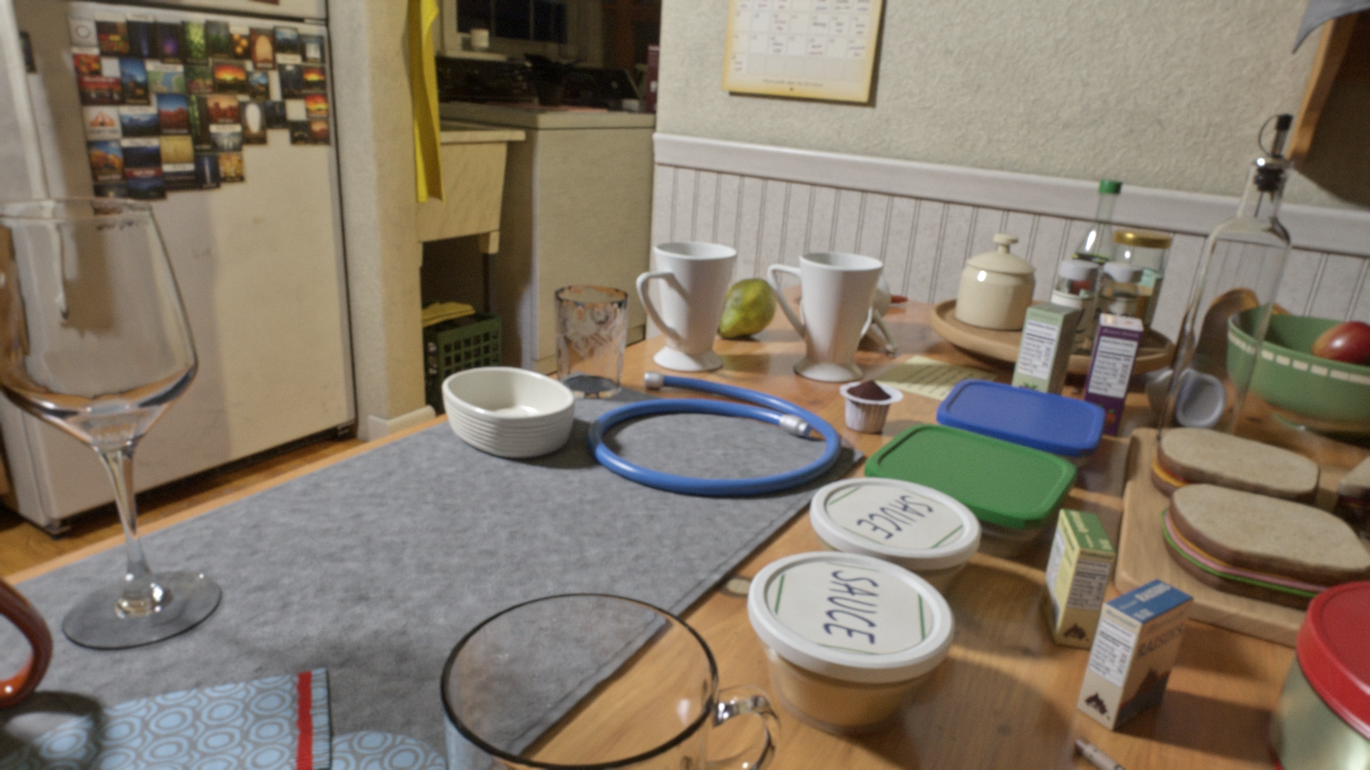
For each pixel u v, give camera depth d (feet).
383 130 7.345
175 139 6.277
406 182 7.678
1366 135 4.000
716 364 3.263
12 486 6.425
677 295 3.122
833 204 5.355
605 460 2.327
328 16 7.121
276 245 7.162
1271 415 3.219
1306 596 1.835
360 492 2.124
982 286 3.672
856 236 5.337
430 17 7.218
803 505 2.224
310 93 7.093
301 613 1.652
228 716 1.377
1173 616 1.508
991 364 3.578
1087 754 1.442
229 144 6.622
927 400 3.100
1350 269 4.147
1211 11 4.166
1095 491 2.470
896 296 4.426
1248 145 4.234
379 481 2.185
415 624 1.646
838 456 2.473
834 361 3.224
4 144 5.421
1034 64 4.609
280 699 1.421
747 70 5.366
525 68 10.618
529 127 9.212
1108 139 4.529
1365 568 1.812
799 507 2.212
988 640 1.754
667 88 5.738
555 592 1.779
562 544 1.960
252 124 6.739
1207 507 2.032
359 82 7.144
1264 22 4.076
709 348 3.256
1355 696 1.301
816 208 5.418
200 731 1.343
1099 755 1.429
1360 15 3.851
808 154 5.288
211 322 6.841
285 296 7.343
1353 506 2.251
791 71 5.228
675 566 1.905
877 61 5.012
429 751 1.339
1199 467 2.260
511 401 2.656
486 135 8.670
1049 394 2.808
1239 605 1.847
